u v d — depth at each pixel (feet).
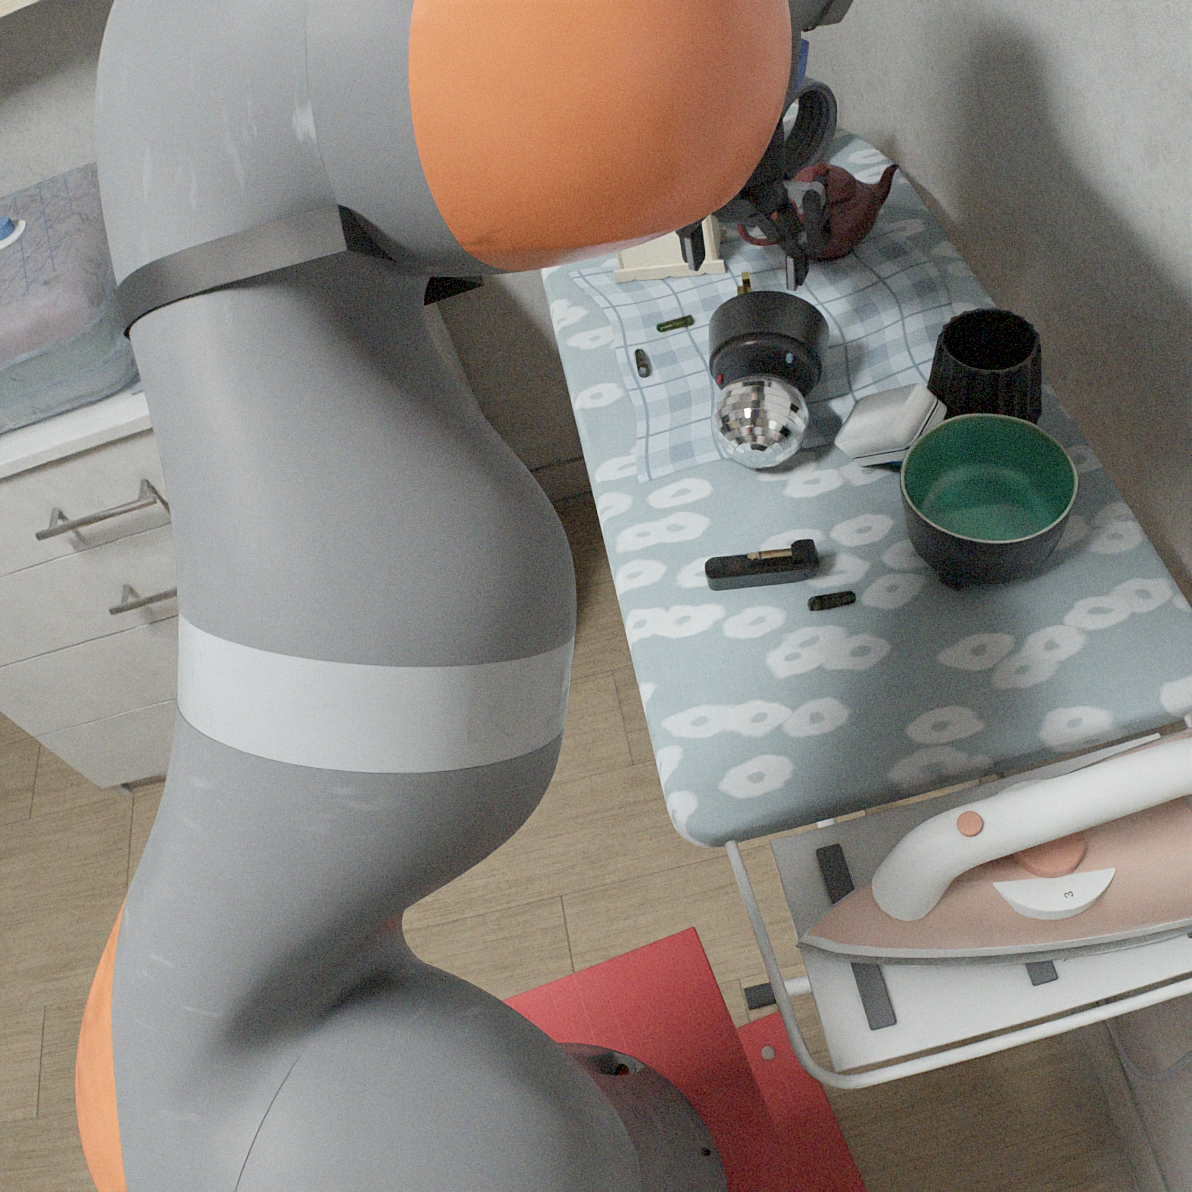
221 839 1.042
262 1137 1.118
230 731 1.009
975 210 3.270
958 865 1.691
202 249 0.965
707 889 5.056
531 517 1.072
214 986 1.108
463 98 0.849
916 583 2.423
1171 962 1.878
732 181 0.992
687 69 0.860
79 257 3.721
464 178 0.901
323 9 0.843
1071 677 2.199
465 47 0.827
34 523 4.157
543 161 0.884
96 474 4.015
